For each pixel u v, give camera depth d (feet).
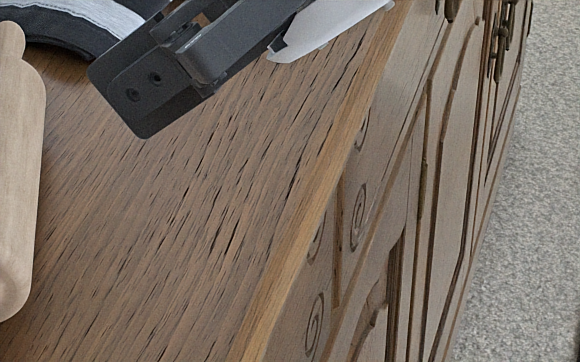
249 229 1.916
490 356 5.690
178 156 2.048
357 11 1.305
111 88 1.500
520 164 6.730
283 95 2.177
